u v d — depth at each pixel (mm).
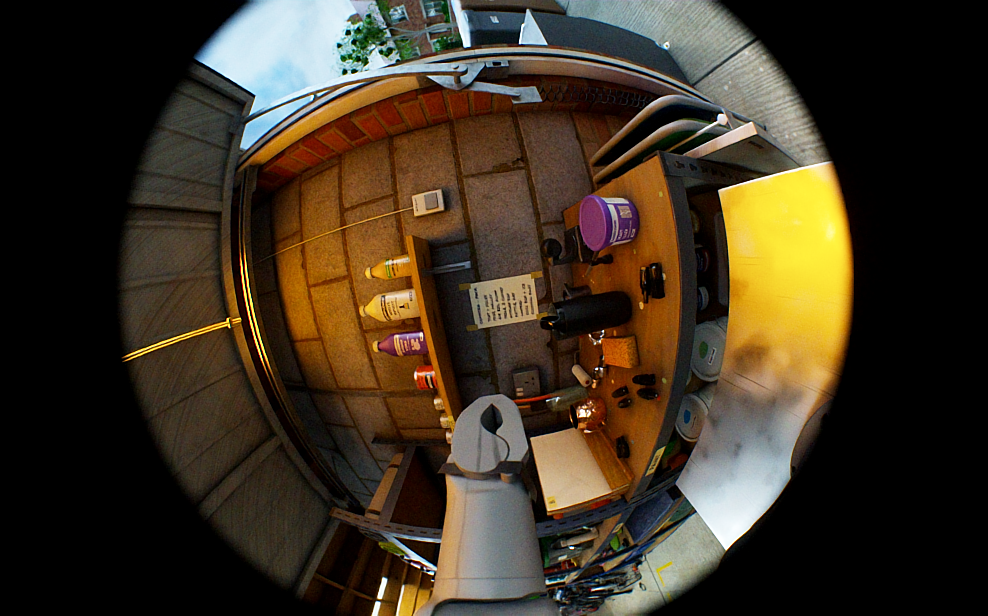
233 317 429
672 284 251
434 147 642
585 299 385
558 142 636
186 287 239
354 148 636
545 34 433
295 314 708
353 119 478
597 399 519
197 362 240
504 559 51
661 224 253
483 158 646
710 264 426
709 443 133
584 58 374
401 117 549
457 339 709
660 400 275
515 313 696
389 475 602
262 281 695
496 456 130
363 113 471
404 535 307
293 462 483
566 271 684
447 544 66
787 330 57
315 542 273
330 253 681
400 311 580
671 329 259
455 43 1703
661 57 416
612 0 379
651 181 248
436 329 602
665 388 266
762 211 79
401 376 727
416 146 641
